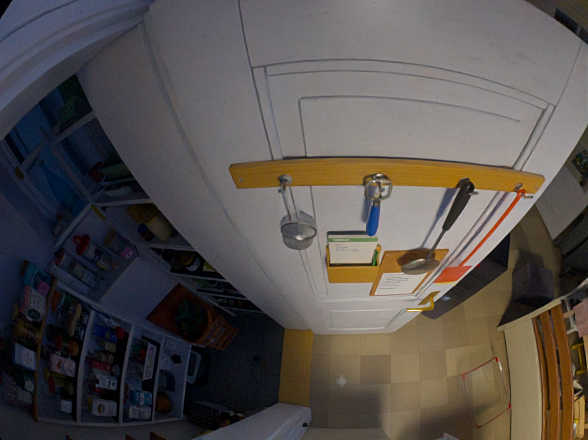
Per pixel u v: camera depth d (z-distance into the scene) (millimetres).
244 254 641
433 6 139
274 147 301
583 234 1573
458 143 291
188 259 982
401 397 1414
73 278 582
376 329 1546
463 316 1775
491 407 1237
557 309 959
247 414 1250
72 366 386
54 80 76
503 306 1785
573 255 1698
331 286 765
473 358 1537
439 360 1568
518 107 228
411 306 1010
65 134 269
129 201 525
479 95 228
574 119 201
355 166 312
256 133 277
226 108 241
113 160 512
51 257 469
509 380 1350
